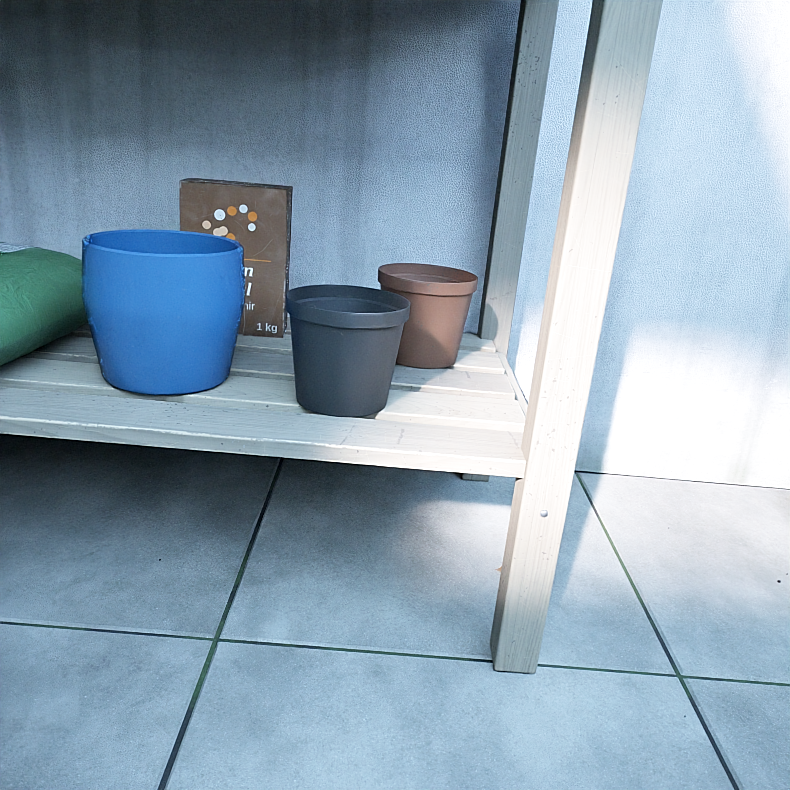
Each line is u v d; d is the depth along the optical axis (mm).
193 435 687
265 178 1100
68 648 741
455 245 1131
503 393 878
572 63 1044
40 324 808
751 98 1057
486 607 869
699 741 699
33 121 1076
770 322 1168
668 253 1133
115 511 998
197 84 1057
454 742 671
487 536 1025
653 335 1177
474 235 1126
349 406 752
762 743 704
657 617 880
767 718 737
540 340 676
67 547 908
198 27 1032
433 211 1114
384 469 1196
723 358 1189
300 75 1052
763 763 681
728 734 711
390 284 906
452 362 959
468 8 1021
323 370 736
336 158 1090
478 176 1097
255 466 1164
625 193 601
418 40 1035
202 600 833
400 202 1110
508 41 1035
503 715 708
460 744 670
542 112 997
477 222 1119
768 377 1199
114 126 1077
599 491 1192
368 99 1062
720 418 1224
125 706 676
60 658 727
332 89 1058
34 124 1077
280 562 919
